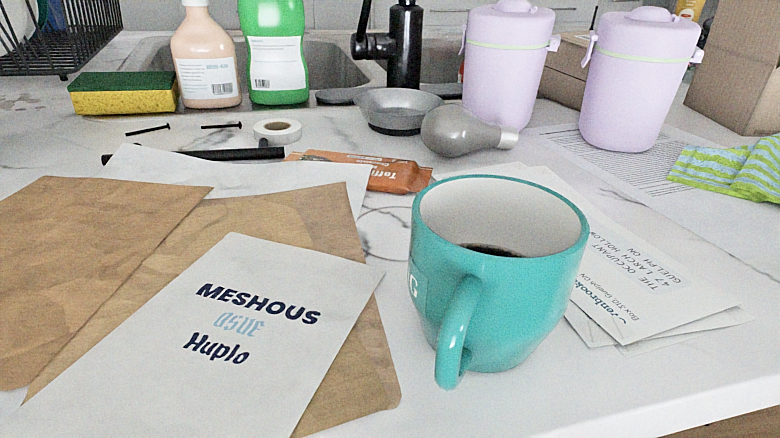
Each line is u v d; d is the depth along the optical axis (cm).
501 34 50.2
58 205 38.9
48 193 40.7
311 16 226.1
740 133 59.9
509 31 49.8
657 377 25.9
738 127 60.2
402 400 24.0
